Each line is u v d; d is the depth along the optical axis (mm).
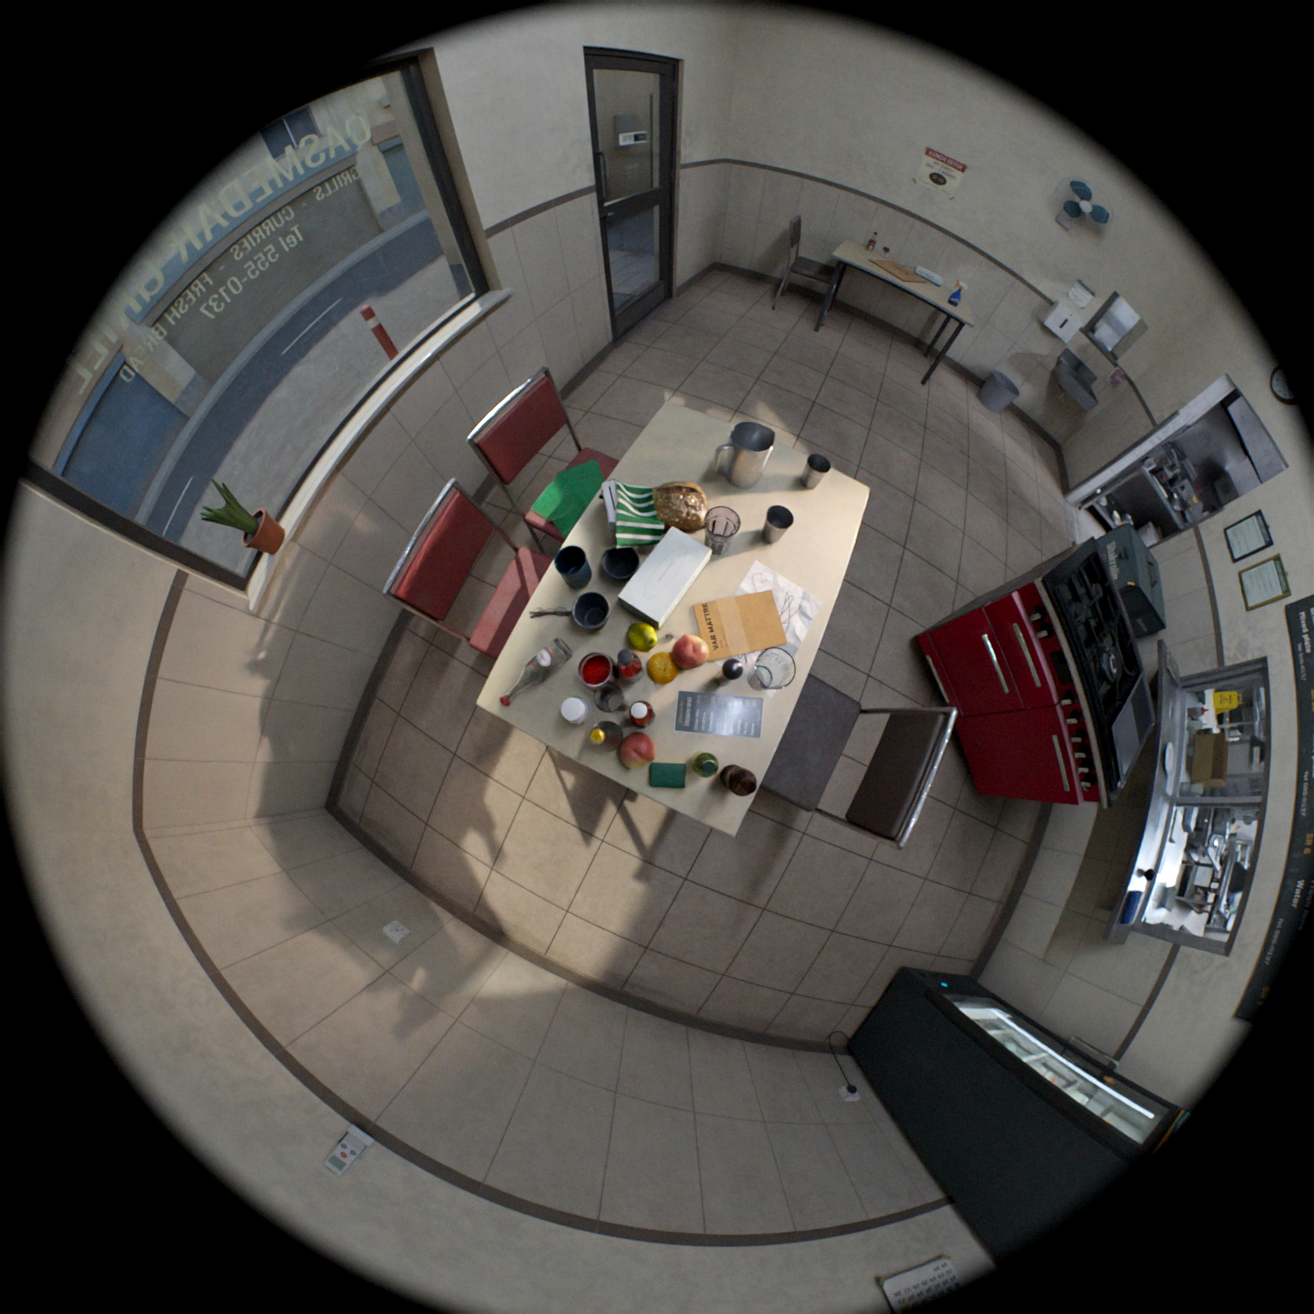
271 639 910
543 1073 755
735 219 1715
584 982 1379
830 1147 587
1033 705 1037
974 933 1453
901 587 1777
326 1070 325
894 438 1964
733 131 814
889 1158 469
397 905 1196
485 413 1455
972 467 1965
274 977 460
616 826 1566
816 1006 1405
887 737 988
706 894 1520
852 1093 900
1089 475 1643
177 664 514
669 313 2149
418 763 1586
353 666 1413
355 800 1538
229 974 328
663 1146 570
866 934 1478
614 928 1483
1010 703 1157
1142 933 527
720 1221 269
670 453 1030
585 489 1315
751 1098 878
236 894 578
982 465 1977
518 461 1113
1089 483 1680
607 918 1491
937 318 1817
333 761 1439
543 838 1549
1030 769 1115
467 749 1606
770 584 963
